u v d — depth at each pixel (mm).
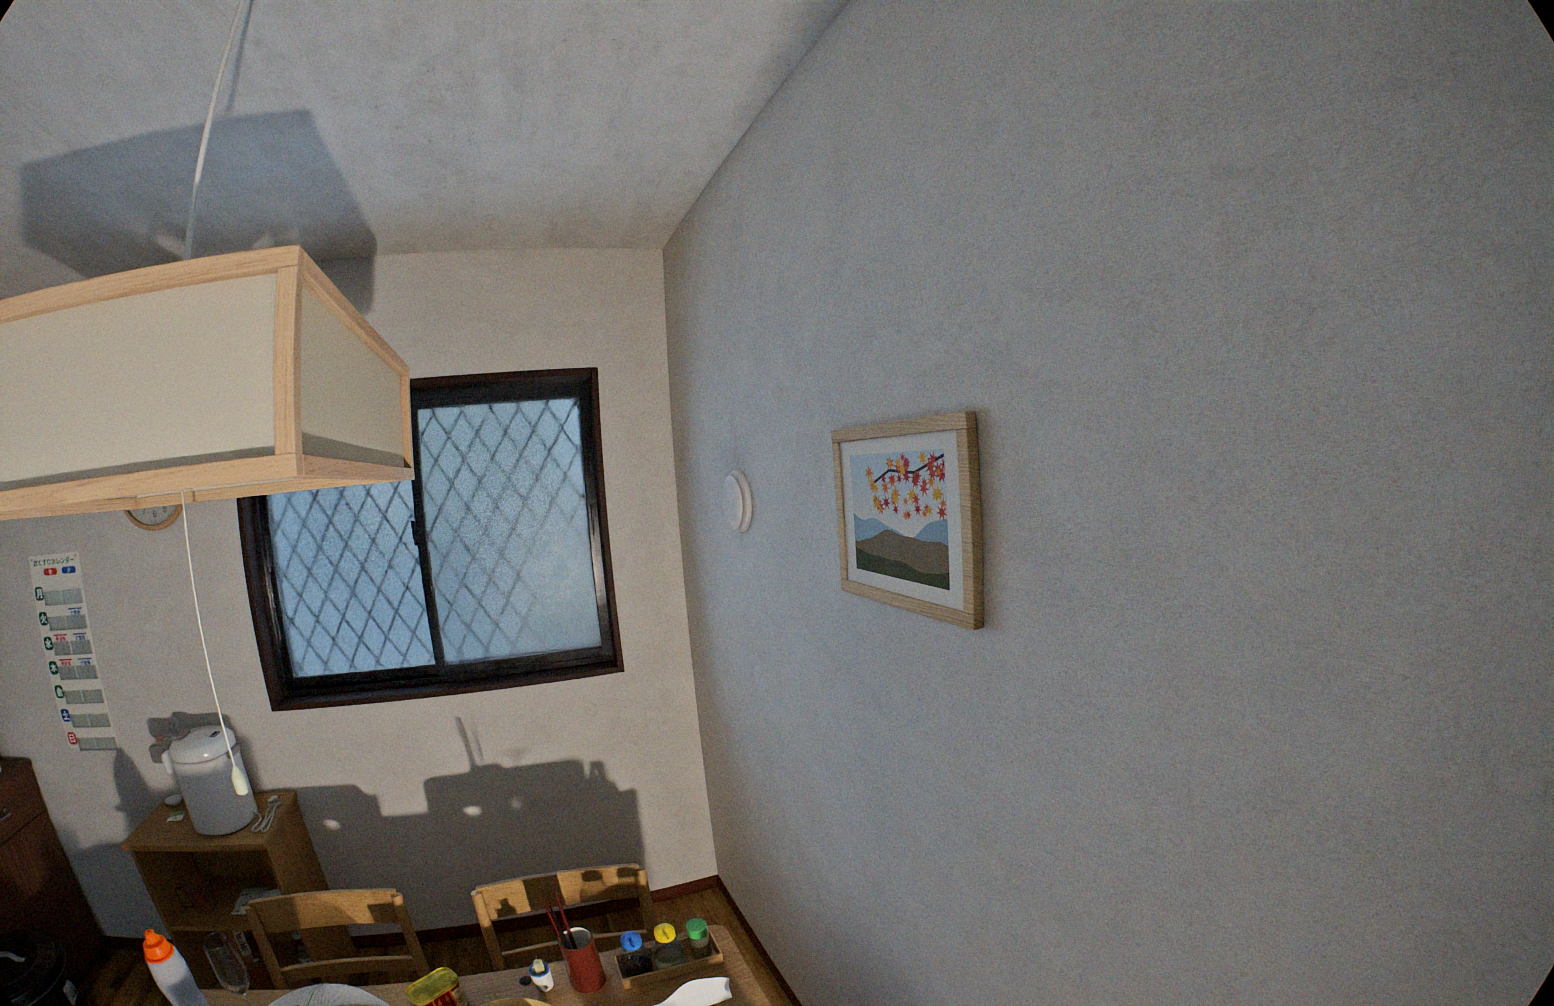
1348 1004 238
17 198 555
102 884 1063
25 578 1015
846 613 998
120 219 829
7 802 794
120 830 1133
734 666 1579
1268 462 358
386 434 562
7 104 352
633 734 1927
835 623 1036
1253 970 328
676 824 1995
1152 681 468
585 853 1858
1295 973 290
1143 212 426
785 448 1162
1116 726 506
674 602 1975
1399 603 264
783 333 1121
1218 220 363
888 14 685
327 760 1503
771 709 1358
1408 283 237
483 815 1716
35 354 199
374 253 1510
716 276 1440
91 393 223
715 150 1271
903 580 814
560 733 1826
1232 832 376
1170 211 401
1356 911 258
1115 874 492
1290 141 288
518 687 1770
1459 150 179
